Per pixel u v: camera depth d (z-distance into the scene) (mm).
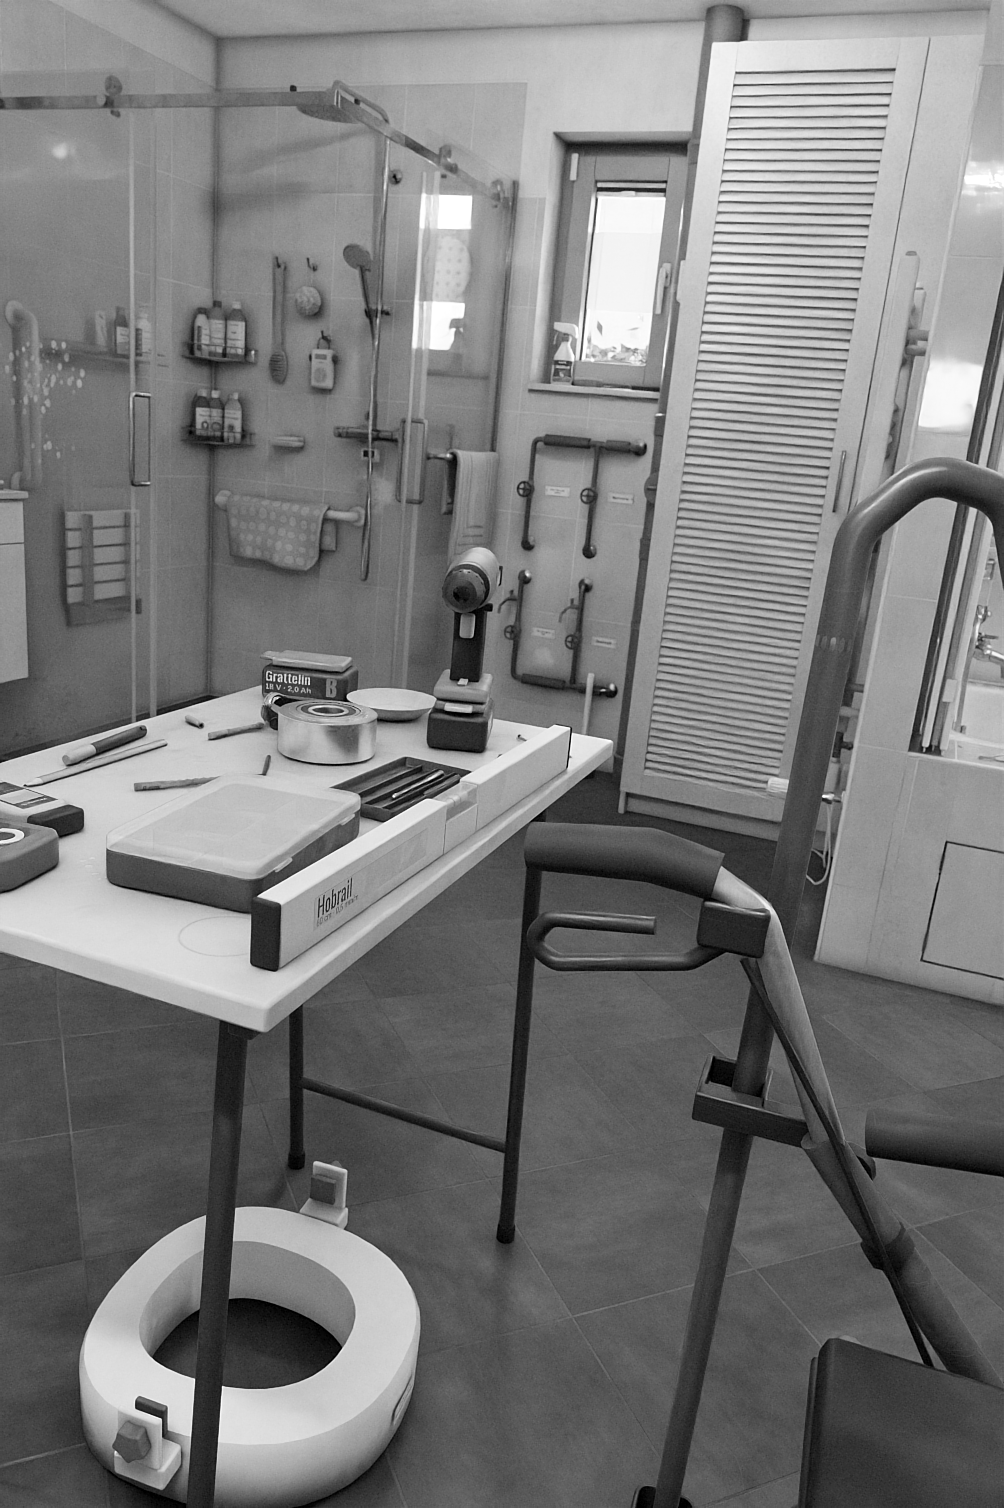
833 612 689
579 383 3794
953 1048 2332
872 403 3056
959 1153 677
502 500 3981
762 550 3257
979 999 2553
